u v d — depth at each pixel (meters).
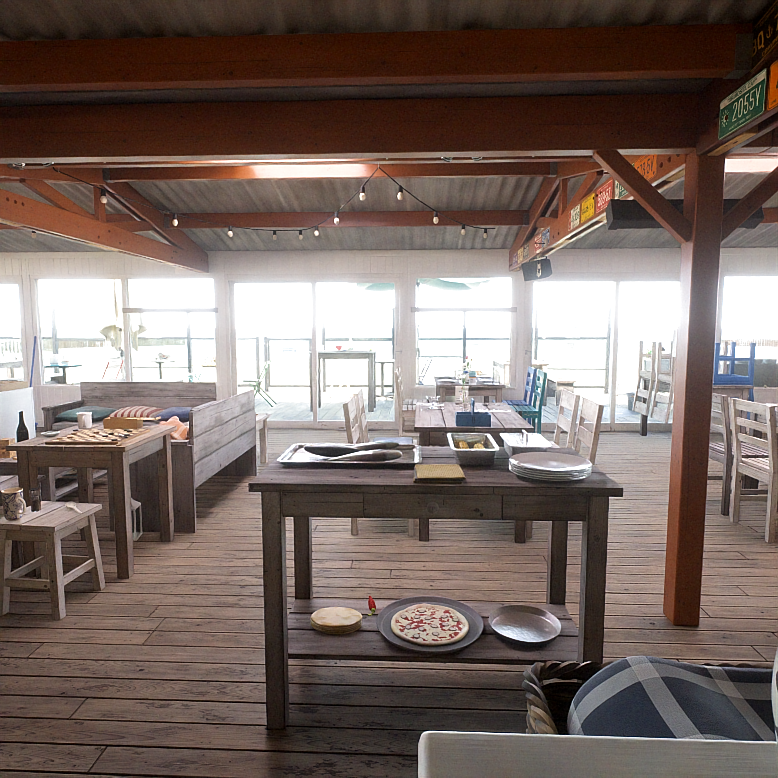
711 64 2.031
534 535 3.777
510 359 7.559
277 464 2.091
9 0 1.980
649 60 2.039
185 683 2.206
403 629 2.131
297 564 2.382
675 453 2.616
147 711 2.046
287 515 1.895
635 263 7.314
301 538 2.369
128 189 5.468
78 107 2.532
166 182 5.526
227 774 1.757
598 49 2.043
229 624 2.646
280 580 1.898
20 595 2.933
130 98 2.473
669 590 2.672
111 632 2.577
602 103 2.429
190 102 2.517
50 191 4.366
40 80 2.145
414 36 2.068
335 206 6.056
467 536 3.760
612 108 2.429
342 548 3.555
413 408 6.497
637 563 3.328
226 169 4.969
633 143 2.439
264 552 1.890
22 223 4.002
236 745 1.878
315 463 2.056
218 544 3.621
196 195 5.840
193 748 1.868
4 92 2.427
